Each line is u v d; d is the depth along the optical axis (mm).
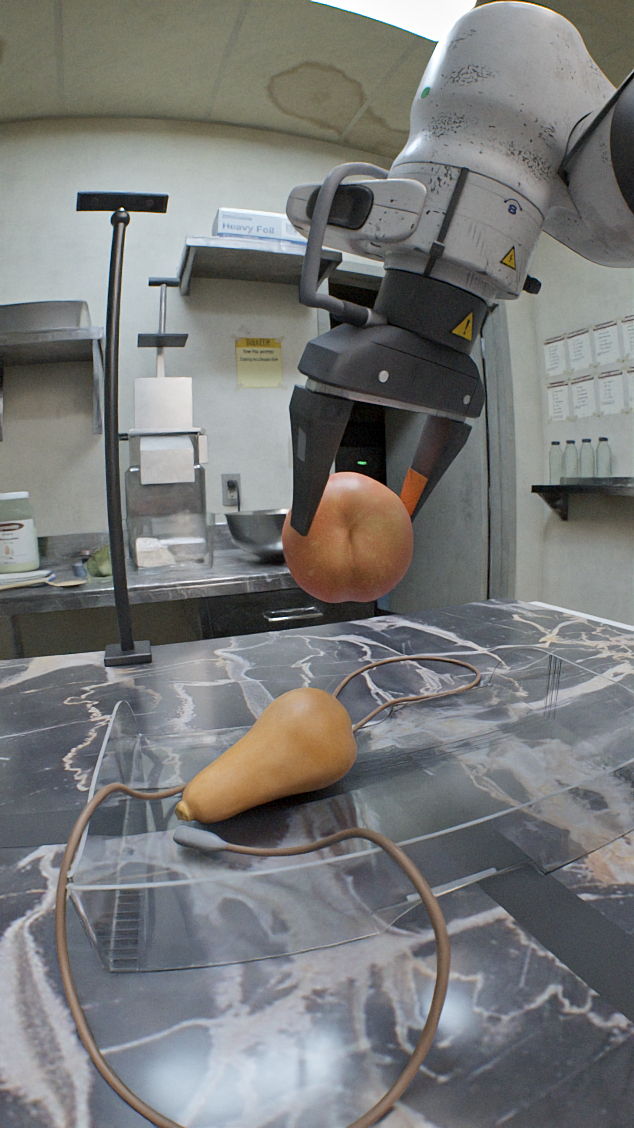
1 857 210
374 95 1345
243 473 1752
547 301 2089
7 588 998
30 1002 122
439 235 183
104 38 882
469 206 176
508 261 191
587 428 2013
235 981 152
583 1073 89
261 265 1526
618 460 1873
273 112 1447
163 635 1710
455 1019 128
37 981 134
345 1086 102
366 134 1613
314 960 165
